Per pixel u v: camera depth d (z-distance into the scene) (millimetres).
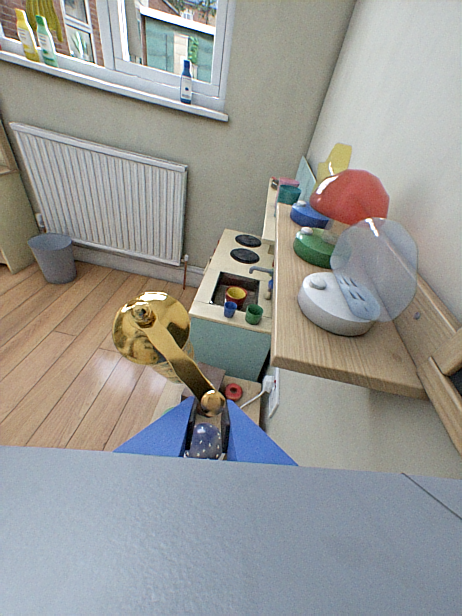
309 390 531
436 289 255
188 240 1695
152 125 1315
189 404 122
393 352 251
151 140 1357
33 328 1365
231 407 125
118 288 1739
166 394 840
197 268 1812
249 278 1131
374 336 264
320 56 1089
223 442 105
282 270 332
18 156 1499
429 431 226
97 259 1859
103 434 1042
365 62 677
